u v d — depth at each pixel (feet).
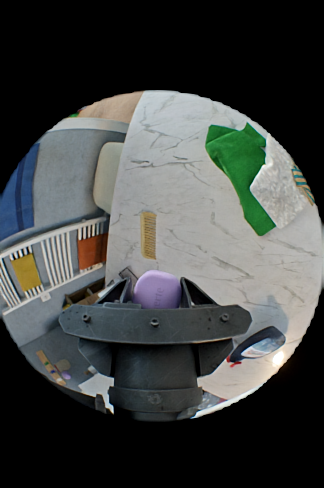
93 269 4.315
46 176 2.025
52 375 2.837
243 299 1.216
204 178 1.088
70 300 4.078
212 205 1.136
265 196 0.814
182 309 0.271
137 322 0.251
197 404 0.173
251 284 1.131
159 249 1.641
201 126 0.888
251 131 0.645
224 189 1.026
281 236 0.859
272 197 0.791
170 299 0.446
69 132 1.728
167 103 0.903
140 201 1.574
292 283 0.872
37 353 3.221
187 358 0.260
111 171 2.364
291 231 0.790
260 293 1.094
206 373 0.250
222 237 1.177
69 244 3.156
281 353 1.001
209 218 1.192
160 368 0.227
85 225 3.252
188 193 1.224
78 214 3.190
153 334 0.234
